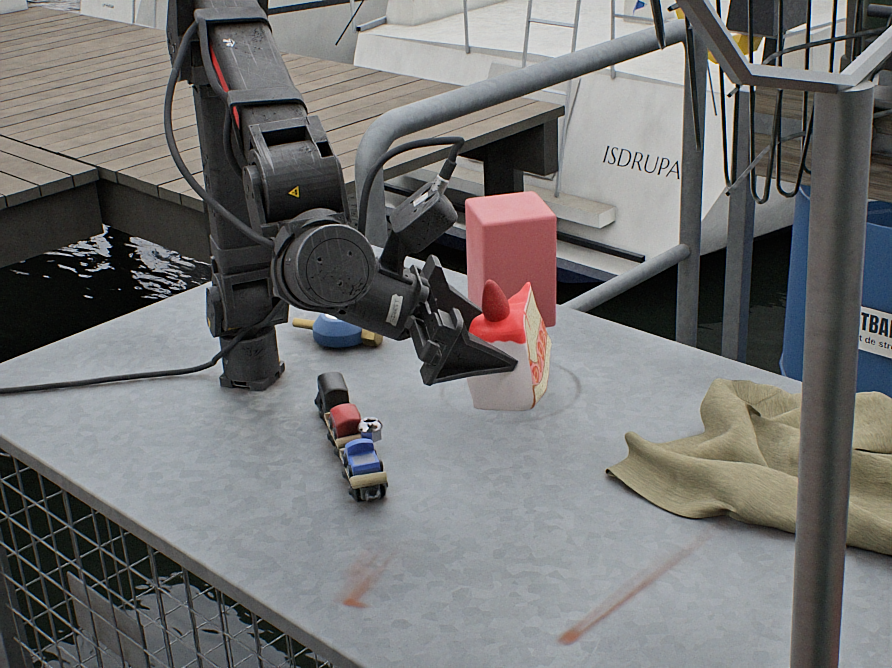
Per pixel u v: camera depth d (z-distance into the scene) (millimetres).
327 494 1154
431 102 1850
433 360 976
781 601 980
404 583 1026
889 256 2344
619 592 1001
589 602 992
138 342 1473
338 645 960
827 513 626
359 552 1069
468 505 1125
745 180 2558
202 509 1142
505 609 989
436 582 1025
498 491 1144
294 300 974
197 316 1532
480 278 1293
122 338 1486
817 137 557
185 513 1137
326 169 990
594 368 1354
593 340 1416
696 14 453
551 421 1255
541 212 1272
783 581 1003
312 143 1000
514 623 973
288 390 1344
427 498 1139
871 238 2356
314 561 1060
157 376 1383
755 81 491
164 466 1214
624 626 963
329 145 999
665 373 1335
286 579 1039
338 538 1089
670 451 1185
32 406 1341
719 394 1196
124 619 1280
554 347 1405
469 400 1303
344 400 1253
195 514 1135
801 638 662
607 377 1333
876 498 1094
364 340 1424
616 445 1206
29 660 1547
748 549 1044
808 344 598
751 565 1024
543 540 1071
